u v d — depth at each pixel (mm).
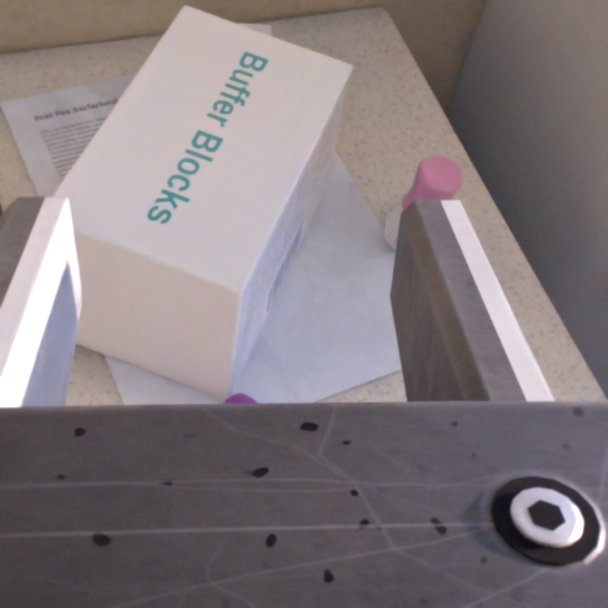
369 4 771
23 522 70
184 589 66
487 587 68
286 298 597
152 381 552
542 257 813
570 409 82
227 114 515
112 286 489
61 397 133
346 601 66
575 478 76
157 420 79
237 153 500
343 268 616
